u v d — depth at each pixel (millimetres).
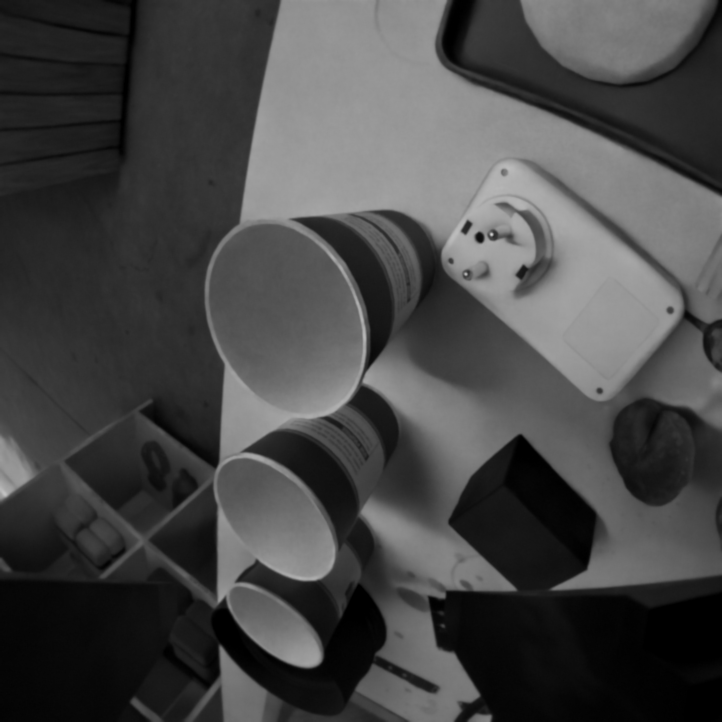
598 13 165
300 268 255
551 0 172
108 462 1914
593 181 216
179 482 1860
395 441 321
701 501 255
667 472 214
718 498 249
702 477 250
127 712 1058
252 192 303
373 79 239
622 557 296
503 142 227
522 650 86
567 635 73
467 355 286
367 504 376
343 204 279
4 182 1143
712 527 258
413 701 491
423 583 389
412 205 262
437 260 270
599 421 266
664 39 160
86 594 73
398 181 259
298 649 334
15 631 54
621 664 60
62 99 1188
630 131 192
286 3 237
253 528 283
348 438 273
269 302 238
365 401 308
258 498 292
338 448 263
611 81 182
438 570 374
